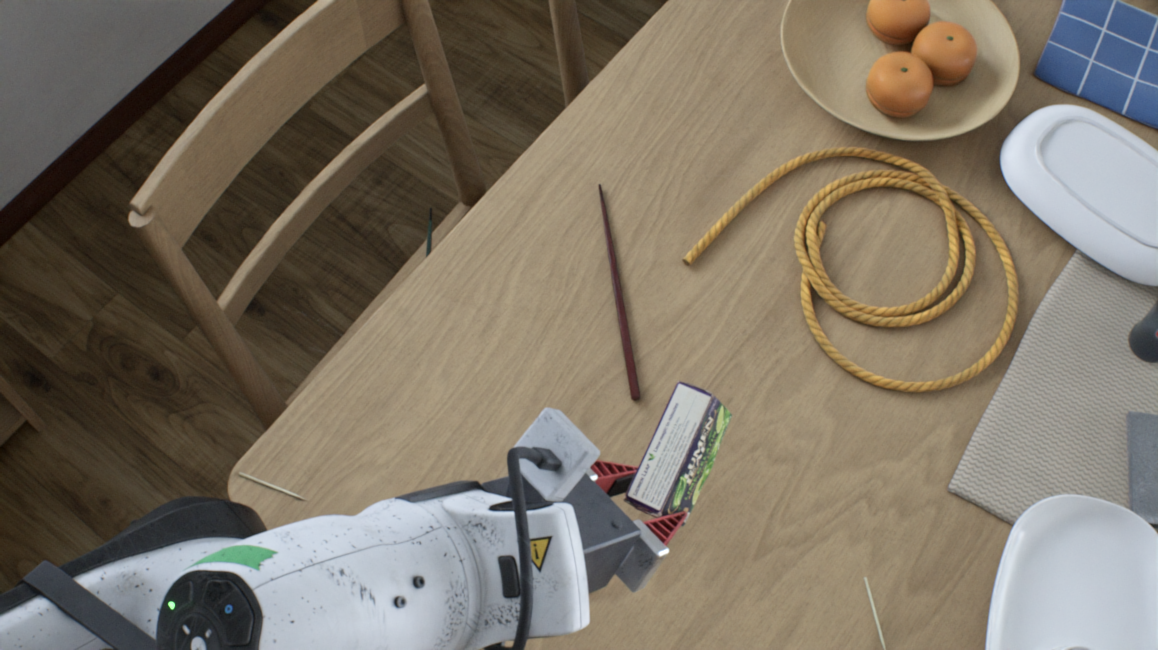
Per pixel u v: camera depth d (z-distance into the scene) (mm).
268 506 993
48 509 1733
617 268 1088
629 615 947
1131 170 1099
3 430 1722
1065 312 1065
